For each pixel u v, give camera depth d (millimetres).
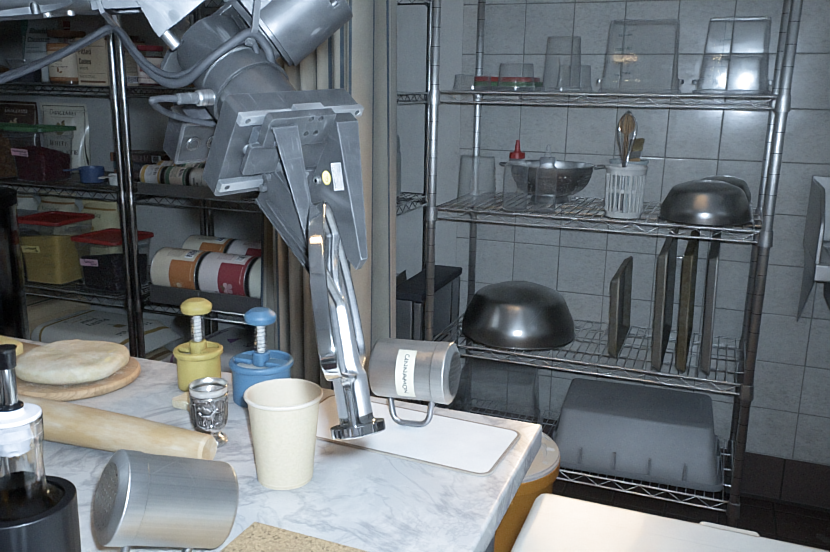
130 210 2683
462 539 731
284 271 2279
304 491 811
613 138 2567
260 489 813
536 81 2432
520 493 1967
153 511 611
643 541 797
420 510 778
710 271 2095
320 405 1019
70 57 2710
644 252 2609
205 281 2632
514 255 2771
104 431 867
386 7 2069
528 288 2465
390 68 2117
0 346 439
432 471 856
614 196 2182
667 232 2569
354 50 2052
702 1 2392
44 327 3041
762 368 2553
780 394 2551
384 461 877
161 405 1018
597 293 2693
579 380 2605
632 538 802
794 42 1904
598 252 2663
